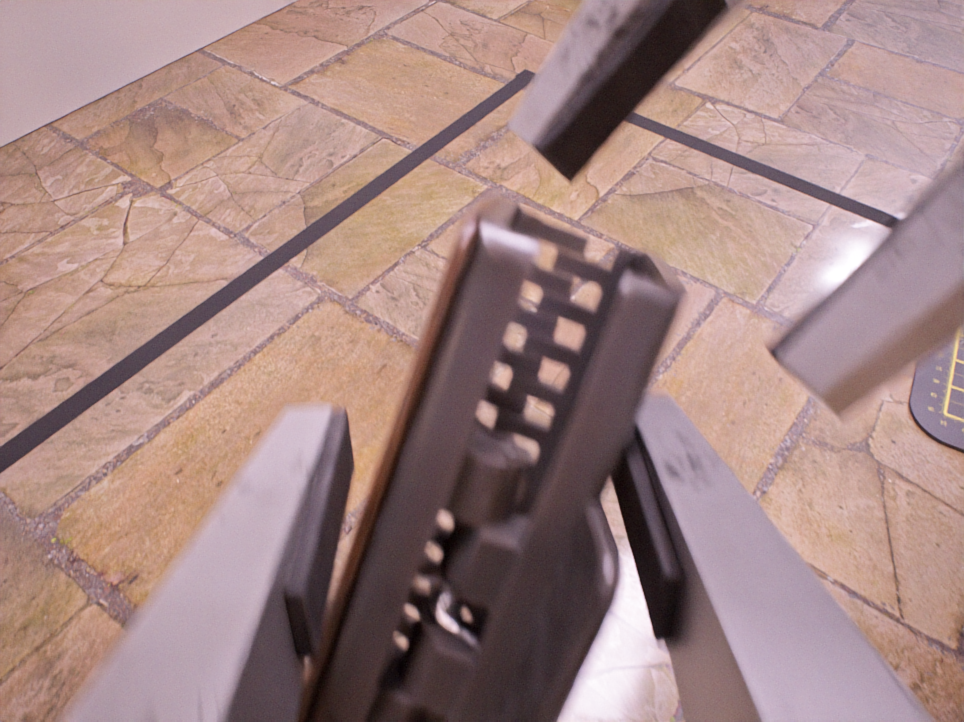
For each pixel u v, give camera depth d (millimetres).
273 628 70
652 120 703
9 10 619
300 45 785
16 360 508
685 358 516
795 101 727
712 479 83
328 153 664
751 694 56
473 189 633
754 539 73
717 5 106
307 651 78
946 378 503
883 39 808
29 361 507
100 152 660
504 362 116
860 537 431
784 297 555
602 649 389
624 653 388
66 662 381
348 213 611
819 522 437
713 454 87
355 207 616
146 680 59
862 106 723
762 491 450
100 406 484
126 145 667
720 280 566
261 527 77
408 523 89
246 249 582
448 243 589
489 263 82
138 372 502
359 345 520
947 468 462
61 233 591
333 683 96
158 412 482
